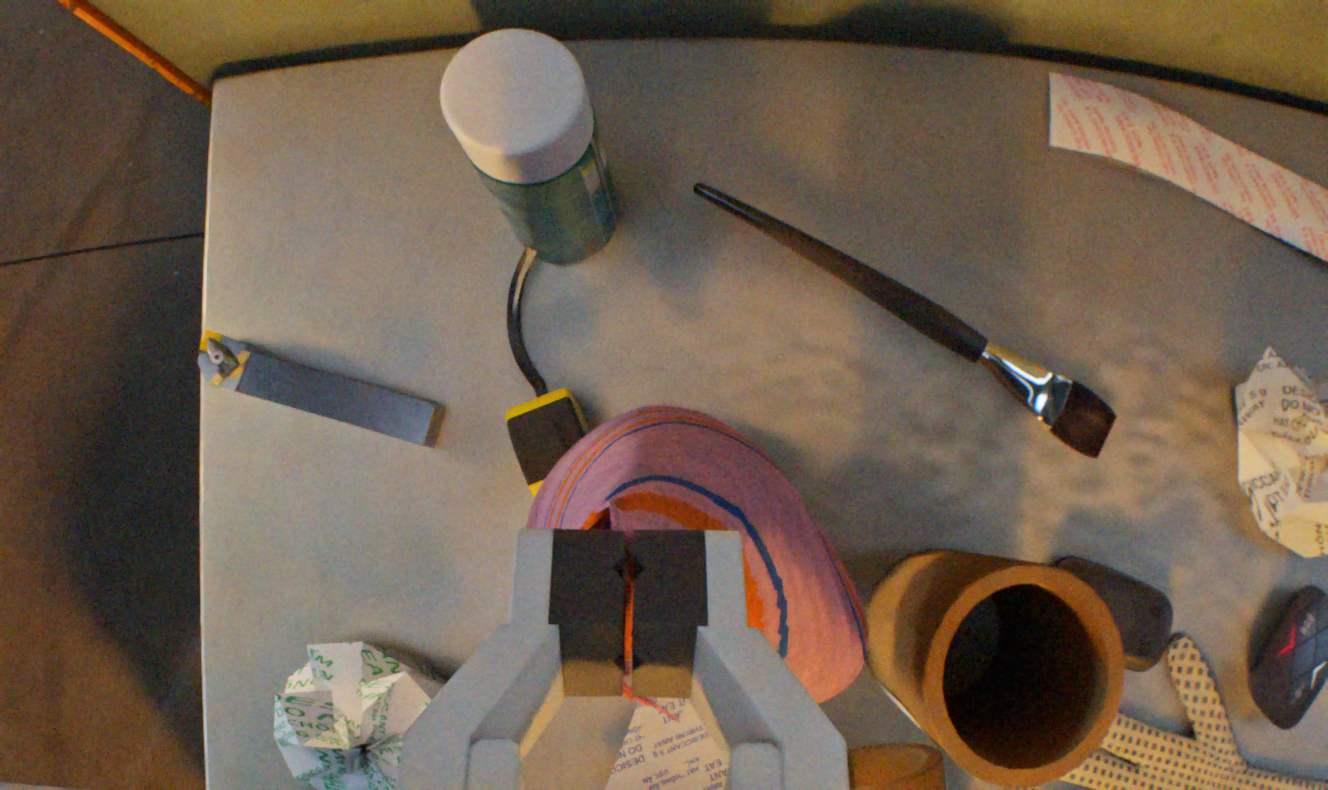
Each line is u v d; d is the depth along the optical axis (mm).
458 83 409
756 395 574
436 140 599
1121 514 528
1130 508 526
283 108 618
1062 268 520
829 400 564
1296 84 446
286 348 635
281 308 633
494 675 131
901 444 557
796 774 118
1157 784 531
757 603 261
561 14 561
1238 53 437
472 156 434
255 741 667
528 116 404
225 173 632
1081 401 521
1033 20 477
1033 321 528
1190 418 509
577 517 210
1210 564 515
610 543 142
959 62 517
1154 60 483
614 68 568
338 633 646
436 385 616
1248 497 488
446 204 602
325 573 644
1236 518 508
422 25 581
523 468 544
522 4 549
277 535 649
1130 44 472
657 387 586
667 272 577
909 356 550
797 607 299
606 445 272
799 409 569
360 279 619
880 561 567
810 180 551
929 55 522
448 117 412
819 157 547
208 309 644
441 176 601
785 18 537
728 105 556
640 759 602
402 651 638
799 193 553
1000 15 481
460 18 571
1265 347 489
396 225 610
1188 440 511
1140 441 520
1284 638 489
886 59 529
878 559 567
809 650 337
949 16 497
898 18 513
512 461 610
